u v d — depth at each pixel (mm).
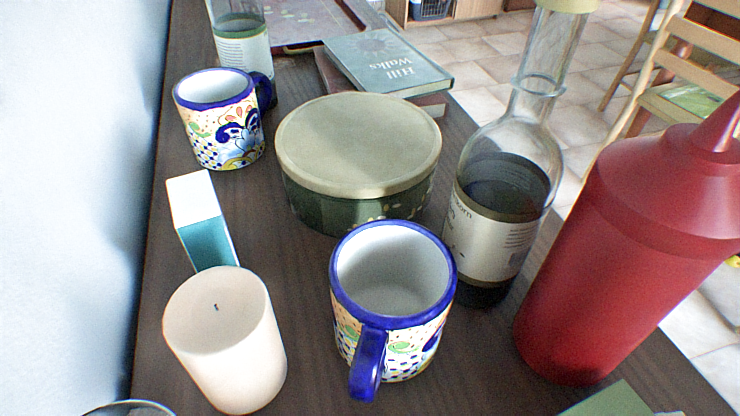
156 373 323
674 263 204
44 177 286
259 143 514
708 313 1316
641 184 202
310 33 805
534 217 281
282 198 469
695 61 1651
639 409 265
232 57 528
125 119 486
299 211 430
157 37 771
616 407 266
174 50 755
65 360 266
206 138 469
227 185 485
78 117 360
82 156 352
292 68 703
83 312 301
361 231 310
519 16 3194
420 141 424
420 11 3097
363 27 798
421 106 564
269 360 275
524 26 3047
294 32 809
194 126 461
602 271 231
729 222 187
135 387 316
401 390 314
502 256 308
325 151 412
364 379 245
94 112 398
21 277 239
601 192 216
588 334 264
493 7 3046
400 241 329
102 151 397
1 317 217
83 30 413
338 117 457
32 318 242
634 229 204
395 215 409
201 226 313
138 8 667
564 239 258
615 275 226
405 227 314
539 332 300
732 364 1195
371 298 366
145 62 640
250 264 401
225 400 280
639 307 233
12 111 264
